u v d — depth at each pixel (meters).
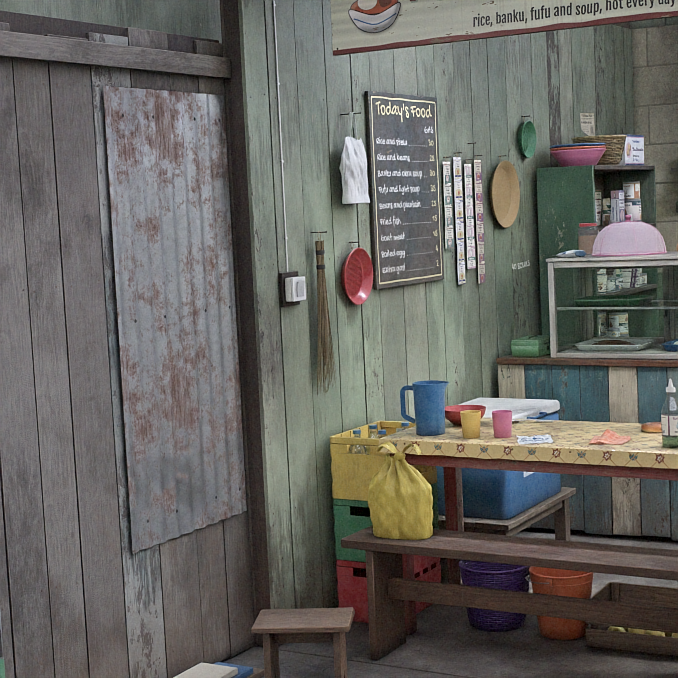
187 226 4.671
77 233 4.217
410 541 4.769
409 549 4.712
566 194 6.949
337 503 5.295
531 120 7.043
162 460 4.579
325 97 5.299
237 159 4.889
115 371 4.377
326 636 4.512
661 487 6.247
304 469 5.183
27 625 4.042
